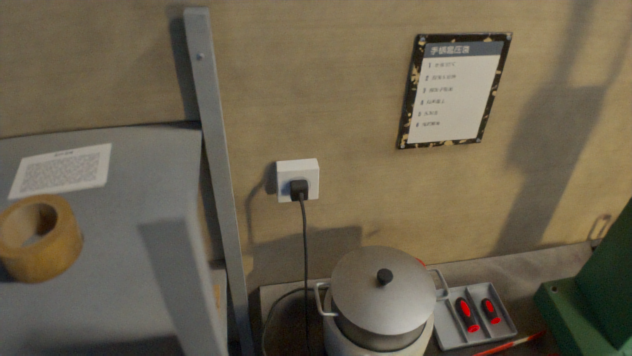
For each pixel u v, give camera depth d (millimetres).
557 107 884
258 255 1017
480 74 792
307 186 828
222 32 672
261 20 670
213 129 733
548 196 1063
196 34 627
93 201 593
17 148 683
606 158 1015
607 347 877
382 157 890
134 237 545
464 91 810
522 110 874
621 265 859
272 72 728
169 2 629
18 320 439
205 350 409
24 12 587
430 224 1052
